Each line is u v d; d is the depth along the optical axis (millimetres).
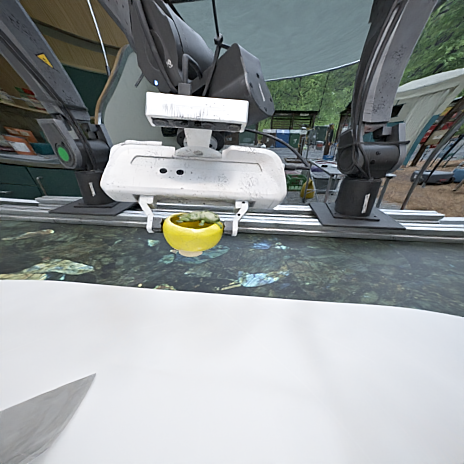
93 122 1838
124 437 162
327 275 324
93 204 484
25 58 370
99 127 451
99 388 183
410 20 375
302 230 440
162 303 267
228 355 206
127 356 203
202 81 260
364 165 387
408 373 200
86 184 461
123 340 218
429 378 201
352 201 428
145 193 256
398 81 382
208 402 172
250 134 14350
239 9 1568
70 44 1646
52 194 1480
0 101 1668
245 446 157
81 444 164
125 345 213
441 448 173
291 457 156
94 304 263
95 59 1651
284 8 1619
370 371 197
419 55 23587
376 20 394
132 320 242
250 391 178
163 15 245
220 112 214
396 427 173
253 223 440
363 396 182
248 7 1565
